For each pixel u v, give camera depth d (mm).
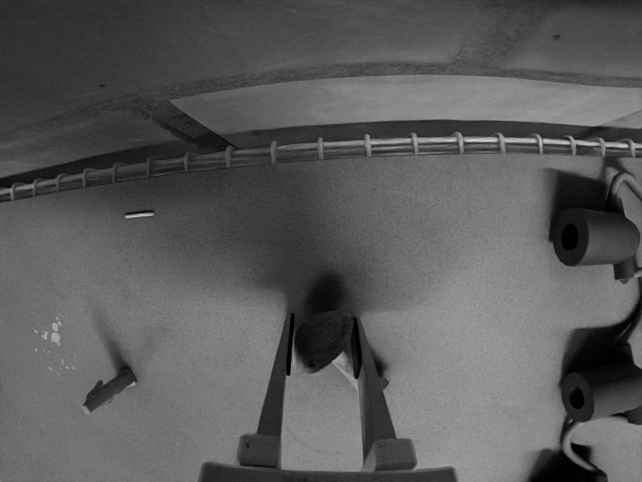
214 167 220
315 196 185
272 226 187
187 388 196
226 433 196
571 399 168
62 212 196
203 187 188
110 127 161
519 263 179
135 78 114
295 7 84
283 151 193
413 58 118
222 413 195
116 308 196
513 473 186
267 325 190
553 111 171
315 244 186
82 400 203
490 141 185
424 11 86
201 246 190
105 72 103
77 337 200
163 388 197
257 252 188
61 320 200
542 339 180
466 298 182
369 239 184
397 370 187
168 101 146
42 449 209
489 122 204
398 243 183
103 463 205
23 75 91
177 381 196
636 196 171
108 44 86
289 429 193
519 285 180
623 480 181
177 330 194
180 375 195
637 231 148
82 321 199
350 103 168
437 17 89
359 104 170
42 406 206
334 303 187
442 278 183
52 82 100
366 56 117
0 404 209
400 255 184
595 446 181
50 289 200
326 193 184
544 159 175
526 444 184
